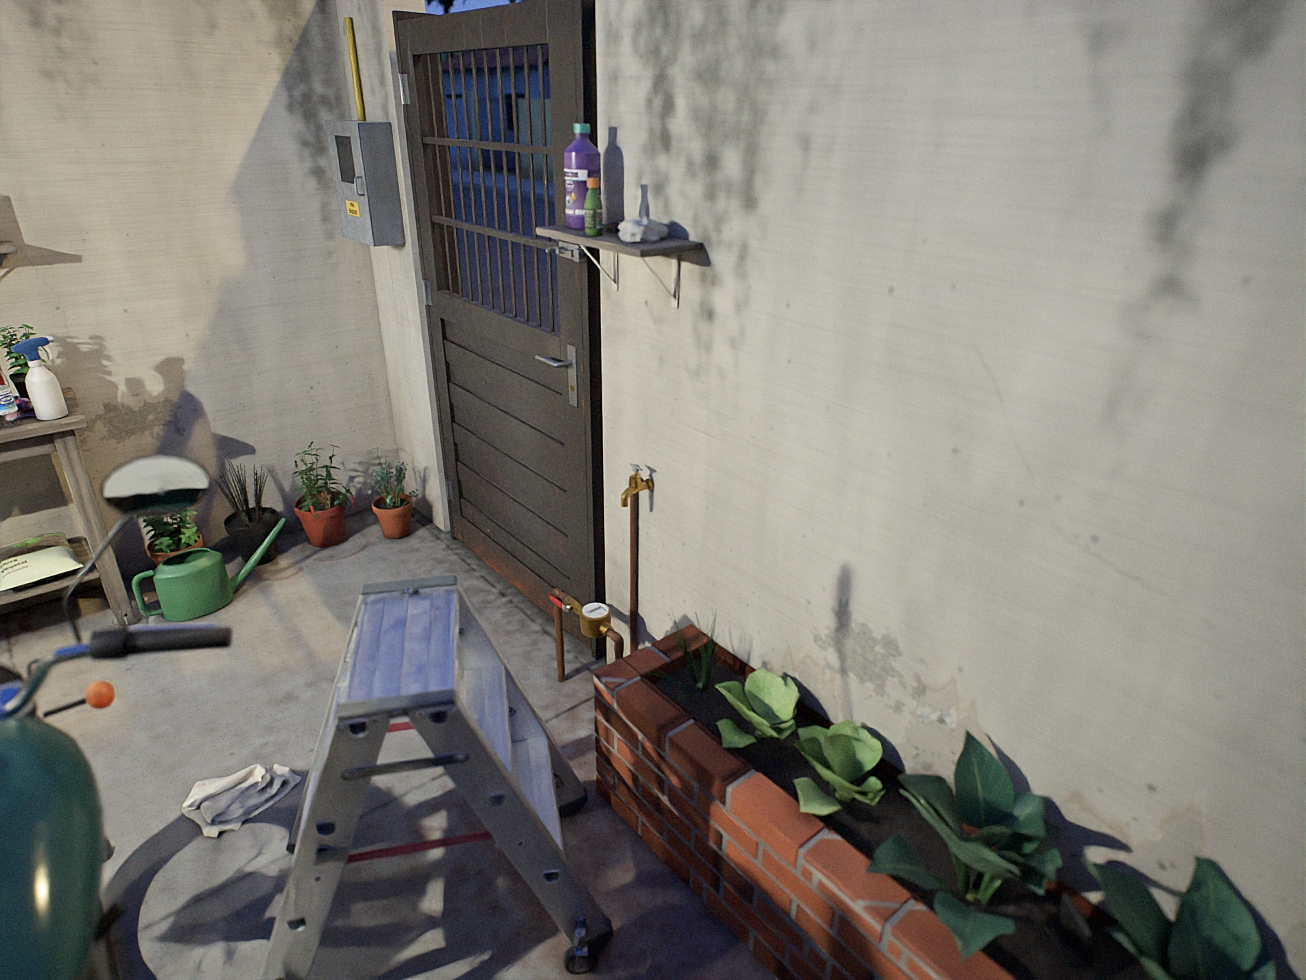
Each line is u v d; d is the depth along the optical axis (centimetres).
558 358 238.7
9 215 254.7
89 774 106.5
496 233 248.5
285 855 199.6
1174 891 132.5
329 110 303.3
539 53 209.0
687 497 207.4
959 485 143.5
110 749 231.2
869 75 135.7
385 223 294.0
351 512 366.1
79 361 279.8
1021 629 141.6
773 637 195.6
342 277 327.6
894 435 151.6
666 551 221.6
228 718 243.6
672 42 168.7
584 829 208.2
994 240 126.6
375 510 337.9
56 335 273.1
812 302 158.3
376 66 280.6
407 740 236.4
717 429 190.9
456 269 303.4
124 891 189.8
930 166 131.6
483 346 278.3
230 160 288.2
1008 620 143.2
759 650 201.2
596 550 254.0
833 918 151.6
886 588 163.3
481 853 201.1
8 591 261.9
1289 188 96.8
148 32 261.2
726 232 171.3
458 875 195.2
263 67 285.0
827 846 154.6
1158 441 115.9
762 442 180.1
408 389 339.7
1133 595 124.6
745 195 164.4
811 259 155.7
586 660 271.9
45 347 245.9
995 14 117.5
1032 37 114.4
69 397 269.1
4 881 90.2
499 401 280.1
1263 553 109.3
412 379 333.1
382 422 360.7
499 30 216.8
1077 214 116.1
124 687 255.7
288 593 306.2
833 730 175.4
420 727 140.5
